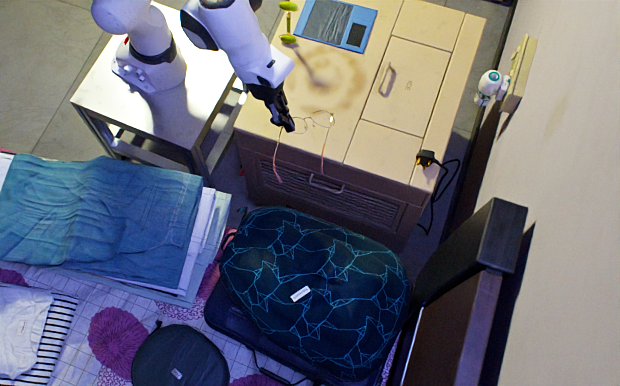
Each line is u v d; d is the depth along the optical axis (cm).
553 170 89.6
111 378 132.3
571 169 80.7
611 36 83.8
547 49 128.5
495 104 182.5
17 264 142.1
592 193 69.4
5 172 142.4
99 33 228.0
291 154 151.2
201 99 172.1
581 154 78.6
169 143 168.2
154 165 192.6
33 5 232.8
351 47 157.7
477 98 148.5
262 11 232.1
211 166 191.6
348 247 116.4
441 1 233.7
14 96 217.4
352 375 113.7
